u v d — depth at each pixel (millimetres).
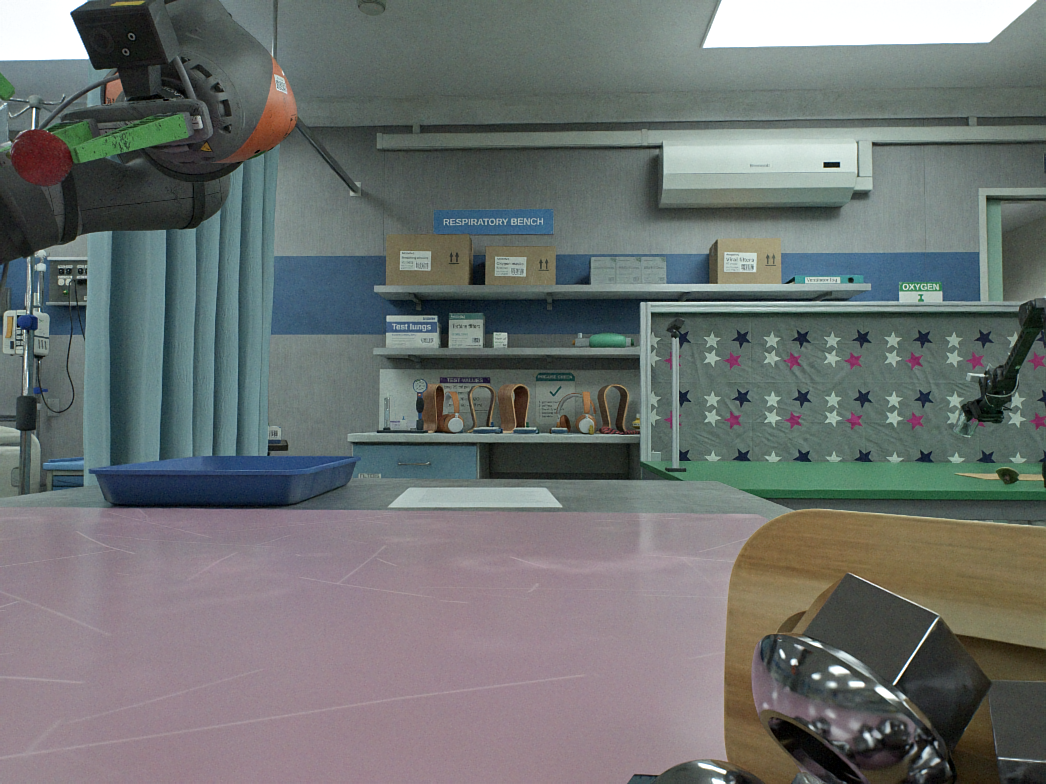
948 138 3859
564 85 3796
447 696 224
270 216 2675
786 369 3195
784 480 2166
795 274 3906
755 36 3289
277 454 3992
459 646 273
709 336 3213
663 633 291
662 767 178
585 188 3974
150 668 247
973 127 3855
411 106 3986
